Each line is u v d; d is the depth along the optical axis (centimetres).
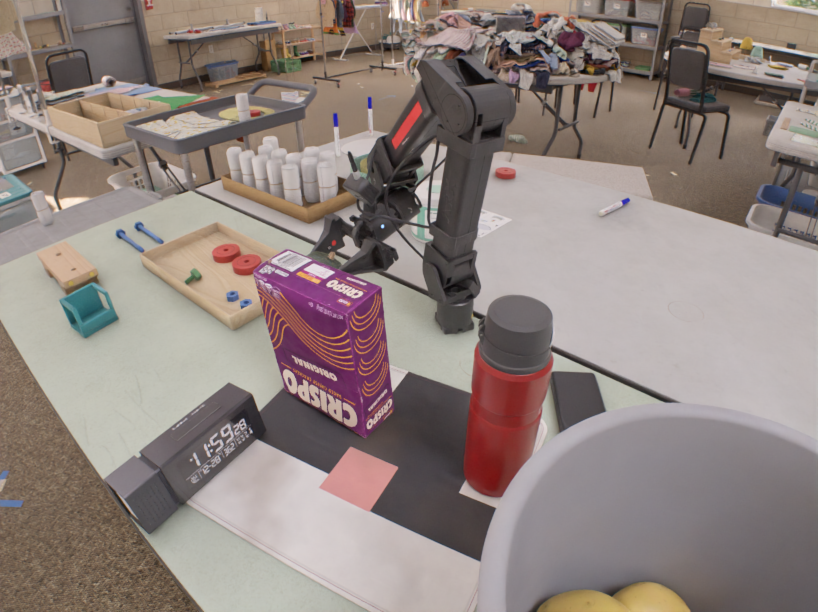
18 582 113.3
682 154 400.9
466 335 82.8
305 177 123.8
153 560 122.2
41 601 109.9
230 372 75.6
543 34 333.9
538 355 45.4
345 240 111.1
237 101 165.6
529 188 136.1
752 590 35.7
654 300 90.8
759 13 593.8
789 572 32.8
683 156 396.4
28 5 487.0
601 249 107.2
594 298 91.5
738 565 36.4
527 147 406.3
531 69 278.0
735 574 36.8
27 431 157.1
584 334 82.7
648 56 718.5
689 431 33.7
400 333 83.4
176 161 391.4
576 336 82.3
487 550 25.4
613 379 75.2
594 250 106.8
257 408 62.6
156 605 112.3
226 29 626.5
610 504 37.6
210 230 112.8
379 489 58.3
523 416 49.1
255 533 53.3
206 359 78.1
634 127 467.8
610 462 34.7
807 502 30.9
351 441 64.4
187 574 49.2
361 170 137.8
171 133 163.2
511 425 49.7
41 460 147.3
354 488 58.4
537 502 30.7
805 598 31.5
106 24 570.8
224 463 59.7
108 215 152.7
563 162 233.9
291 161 125.1
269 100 191.9
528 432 50.8
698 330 83.2
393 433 65.5
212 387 72.8
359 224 81.4
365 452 62.9
